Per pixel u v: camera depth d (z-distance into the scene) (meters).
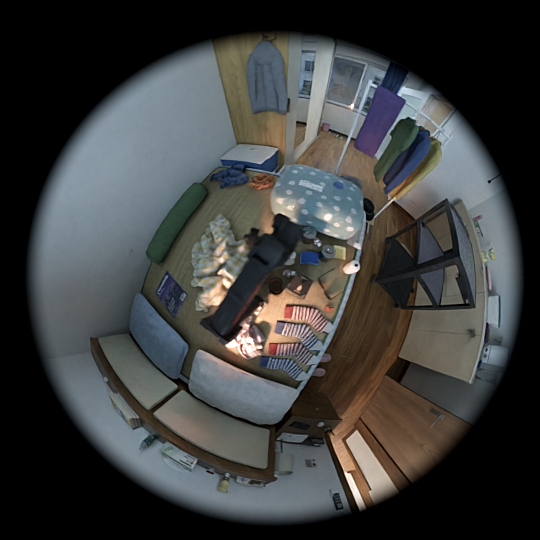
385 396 0.807
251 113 0.574
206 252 0.722
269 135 0.835
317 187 0.612
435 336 0.608
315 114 0.951
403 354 0.963
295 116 0.662
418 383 0.630
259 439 0.414
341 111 1.142
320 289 0.752
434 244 0.629
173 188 0.757
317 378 1.105
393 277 0.846
